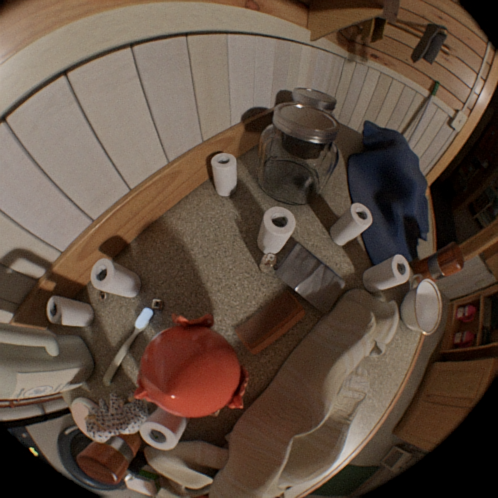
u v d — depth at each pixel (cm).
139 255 26.1
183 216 30.4
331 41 37.7
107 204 21.4
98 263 17.6
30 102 6.2
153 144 22.4
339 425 5.8
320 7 17.8
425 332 10.2
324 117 22.4
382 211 28.0
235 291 22.7
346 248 25.4
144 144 21.2
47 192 12.6
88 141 14.4
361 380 9.8
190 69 18.4
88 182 17.1
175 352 9.3
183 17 10.7
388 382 10.3
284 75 34.3
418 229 22.1
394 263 15.8
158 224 29.5
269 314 20.3
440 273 13.7
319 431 5.9
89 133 13.9
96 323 18.7
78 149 13.8
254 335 19.0
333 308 19.3
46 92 7.1
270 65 28.5
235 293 22.6
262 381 15.0
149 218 28.3
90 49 7.2
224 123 31.2
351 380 10.2
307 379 11.8
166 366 8.1
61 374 7.7
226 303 21.8
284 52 28.1
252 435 7.6
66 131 11.4
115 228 23.0
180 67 17.1
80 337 16.6
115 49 9.7
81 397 9.3
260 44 22.5
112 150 17.7
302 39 26.2
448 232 108.1
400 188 25.3
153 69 14.8
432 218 27.1
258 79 29.3
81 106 11.4
